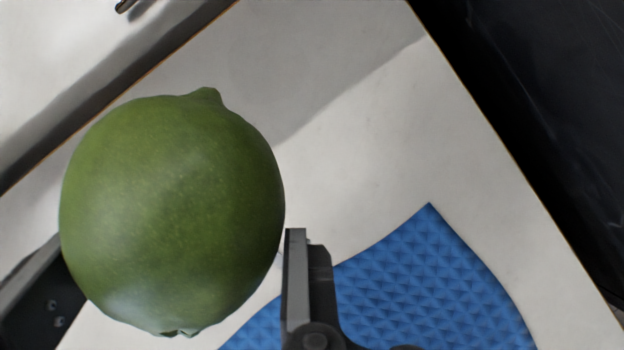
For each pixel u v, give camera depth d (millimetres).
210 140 89
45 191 249
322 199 250
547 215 252
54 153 245
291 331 82
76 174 85
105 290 83
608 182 223
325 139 245
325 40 237
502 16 211
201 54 237
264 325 261
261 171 97
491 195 250
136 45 285
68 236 84
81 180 83
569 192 276
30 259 97
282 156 246
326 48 237
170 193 81
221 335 263
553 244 255
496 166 248
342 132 244
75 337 263
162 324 89
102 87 289
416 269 256
